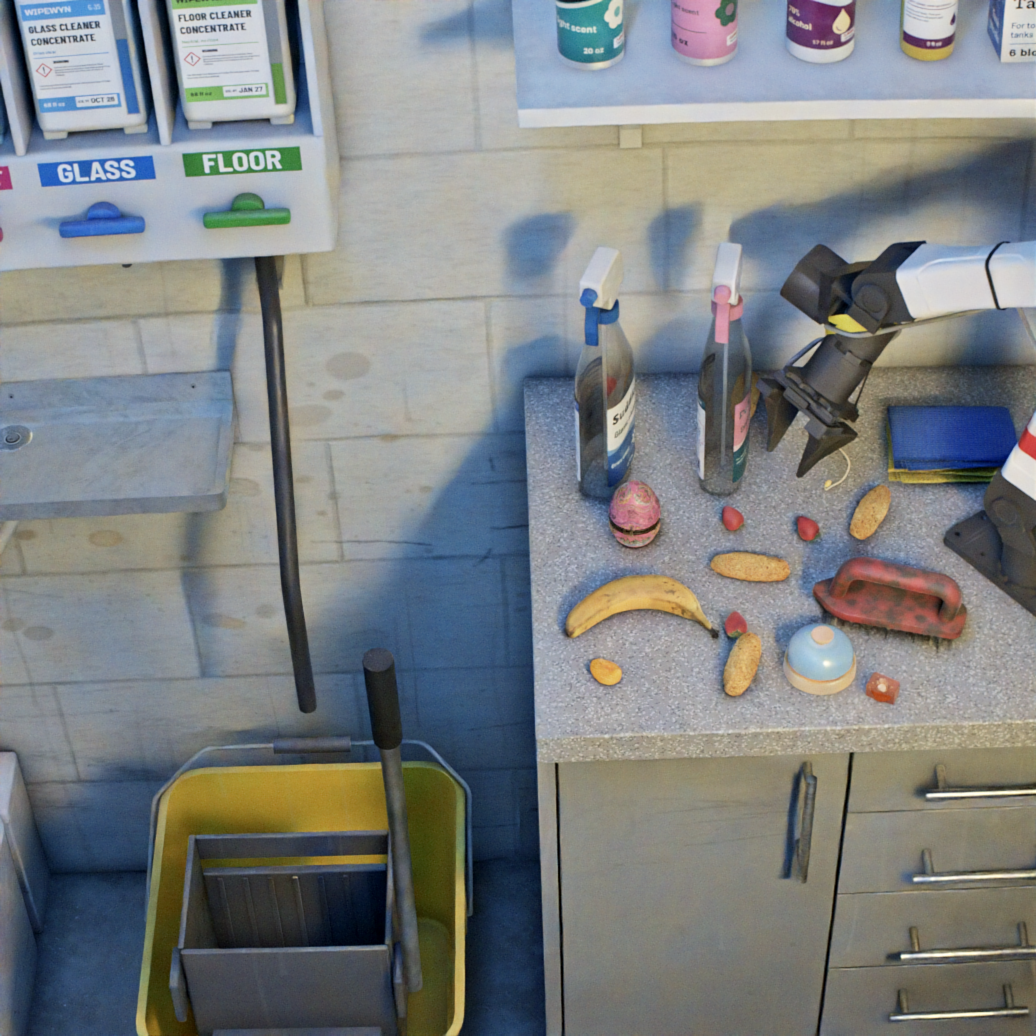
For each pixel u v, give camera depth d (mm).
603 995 2734
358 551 2939
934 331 2642
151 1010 2824
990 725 2307
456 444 2802
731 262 2353
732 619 2399
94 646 3082
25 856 3274
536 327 2665
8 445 2753
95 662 3105
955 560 2460
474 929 3309
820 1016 2772
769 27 2238
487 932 3303
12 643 3083
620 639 2423
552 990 2730
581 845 2529
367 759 3232
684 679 2378
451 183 2520
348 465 2833
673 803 2473
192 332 2687
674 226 2551
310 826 3102
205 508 2661
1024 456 2290
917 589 2332
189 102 2299
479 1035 3186
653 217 2543
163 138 2311
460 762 3230
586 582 2483
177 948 2691
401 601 3002
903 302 2261
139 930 3359
